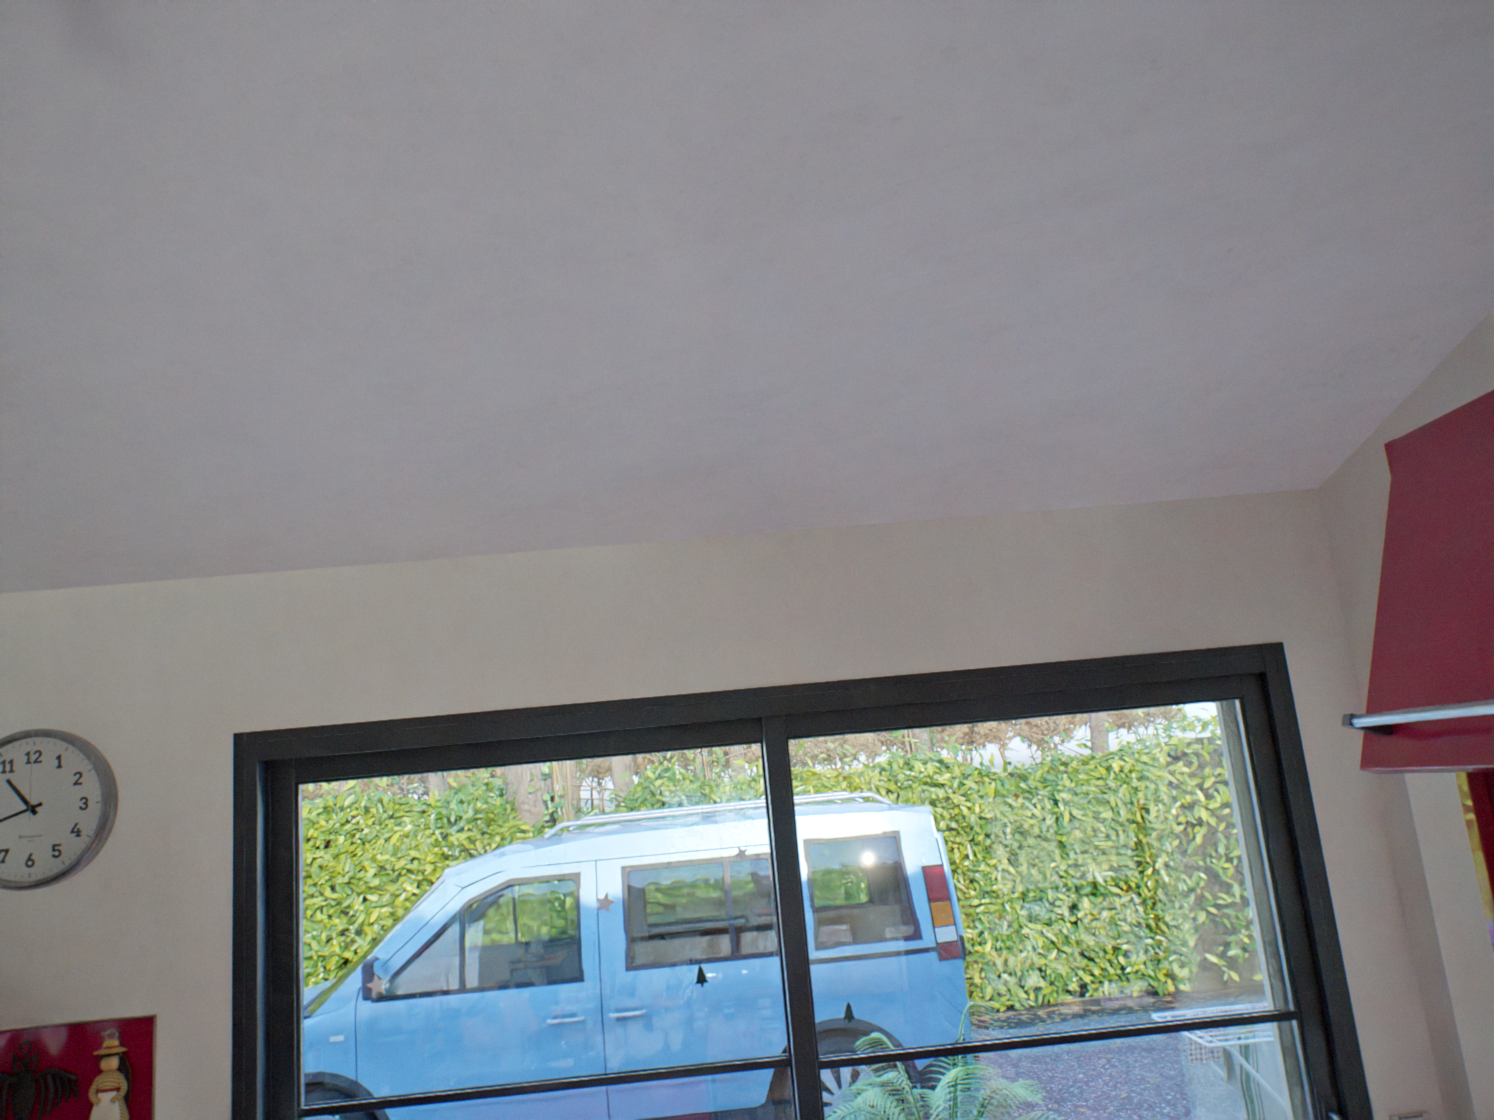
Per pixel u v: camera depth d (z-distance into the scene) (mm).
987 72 1377
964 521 2475
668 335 1790
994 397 2048
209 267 1553
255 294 1612
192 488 2067
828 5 1270
